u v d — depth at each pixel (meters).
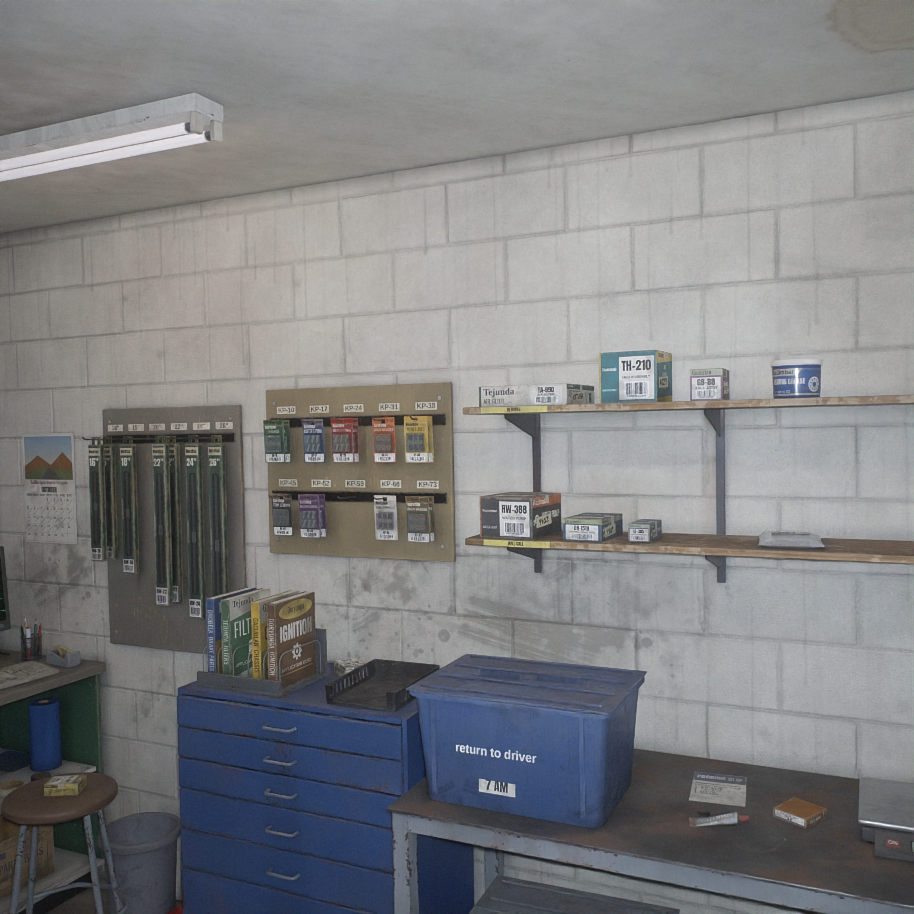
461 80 2.207
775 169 2.484
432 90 2.270
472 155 2.822
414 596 3.020
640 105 2.406
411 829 2.300
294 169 2.937
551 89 2.278
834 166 2.420
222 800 2.799
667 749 2.678
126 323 3.513
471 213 2.875
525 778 2.235
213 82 2.190
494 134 2.622
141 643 3.524
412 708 2.624
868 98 2.379
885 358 2.388
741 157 2.521
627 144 2.653
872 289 2.394
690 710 2.644
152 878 3.258
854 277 2.412
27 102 2.298
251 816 2.754
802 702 2.511
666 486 2.646
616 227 2.679
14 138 2.529
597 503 2.738
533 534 2.532
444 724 2.315
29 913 3.093
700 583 2.616
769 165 2.490
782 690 2.534
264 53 2.027
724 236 2.548
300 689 2.838
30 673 3.376
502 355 2.850
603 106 2.408
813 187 2.444
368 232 3.037
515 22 1.895
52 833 3.514
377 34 1.940
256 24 1.881
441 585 2.975
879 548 2.237
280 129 2.542
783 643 2.528
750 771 2.512
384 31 1.926
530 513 2.526
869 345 2.402
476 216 2.868
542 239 2.778
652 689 2.689
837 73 2.209
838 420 2.443
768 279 2.505
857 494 2.432
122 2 1.773
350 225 3.066
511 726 2.234
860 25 1.942
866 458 2.417
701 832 2.145
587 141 2.705
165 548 3.300
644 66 2.143
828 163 2.426
